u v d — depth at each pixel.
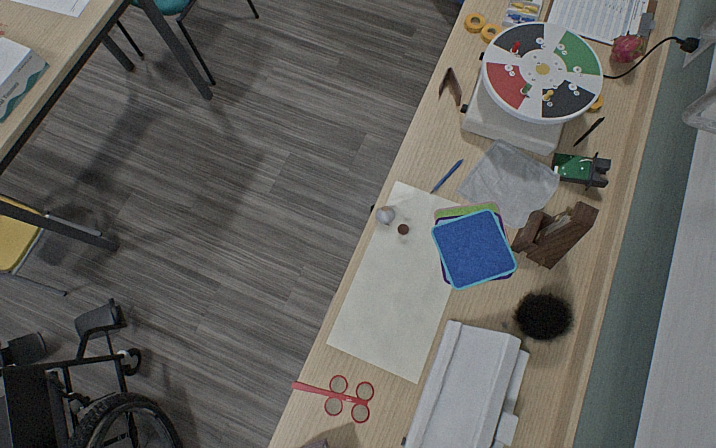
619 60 1.078
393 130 1.909
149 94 1.988
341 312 0.921
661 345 0.249
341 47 2.058
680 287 0.253
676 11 1.093
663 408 0.228
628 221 0.913
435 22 2.098
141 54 2.051
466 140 1.051
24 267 1.732
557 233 0.813
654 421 0.230
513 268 0.940
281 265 1.719
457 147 1.045
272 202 1.807
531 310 0.845
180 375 1.591
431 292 0.931
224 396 1.565
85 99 1.984
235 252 1.739
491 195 1.002
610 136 1.048
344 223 1.772
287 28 2.099
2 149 1.103
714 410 0.196
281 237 1.757
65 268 1.728
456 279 0.933
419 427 0.814
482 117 0.996
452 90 1.097
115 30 2.111
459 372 0.798
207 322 1.651
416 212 0.992
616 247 0.898
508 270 0.939
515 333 0.903
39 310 1.675
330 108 1.950
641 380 0.670
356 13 2.123
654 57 1.080
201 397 1.565
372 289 0.935
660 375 0.240
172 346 1.624
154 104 1.970
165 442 1.452
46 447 1.026
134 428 1.391
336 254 1.730
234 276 1.707
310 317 1.652
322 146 1.888
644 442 0.231
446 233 0.964
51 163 1.881
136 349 1.572
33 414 1.025
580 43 0.954
